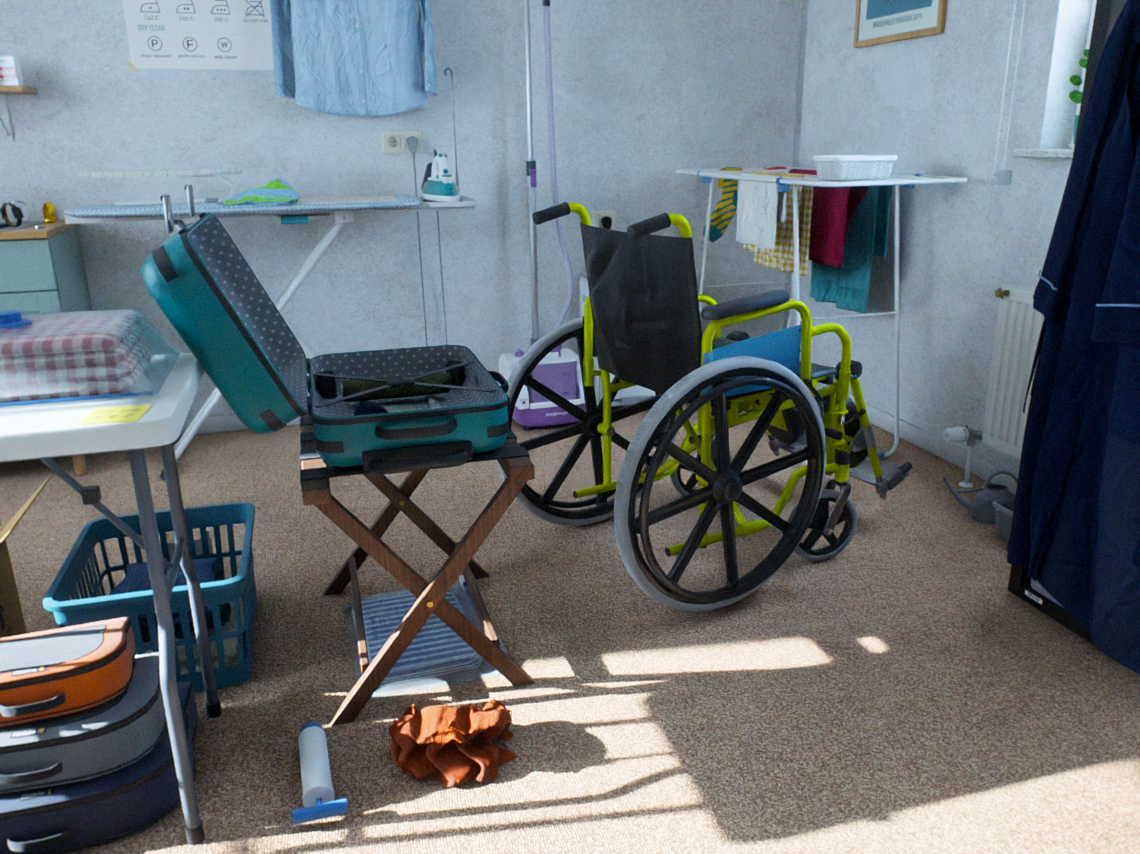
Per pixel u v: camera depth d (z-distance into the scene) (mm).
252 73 3196
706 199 3795
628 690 1853
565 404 2478
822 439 2179
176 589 1765
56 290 2861
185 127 3188
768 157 3816
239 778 1615
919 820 1494
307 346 3174
